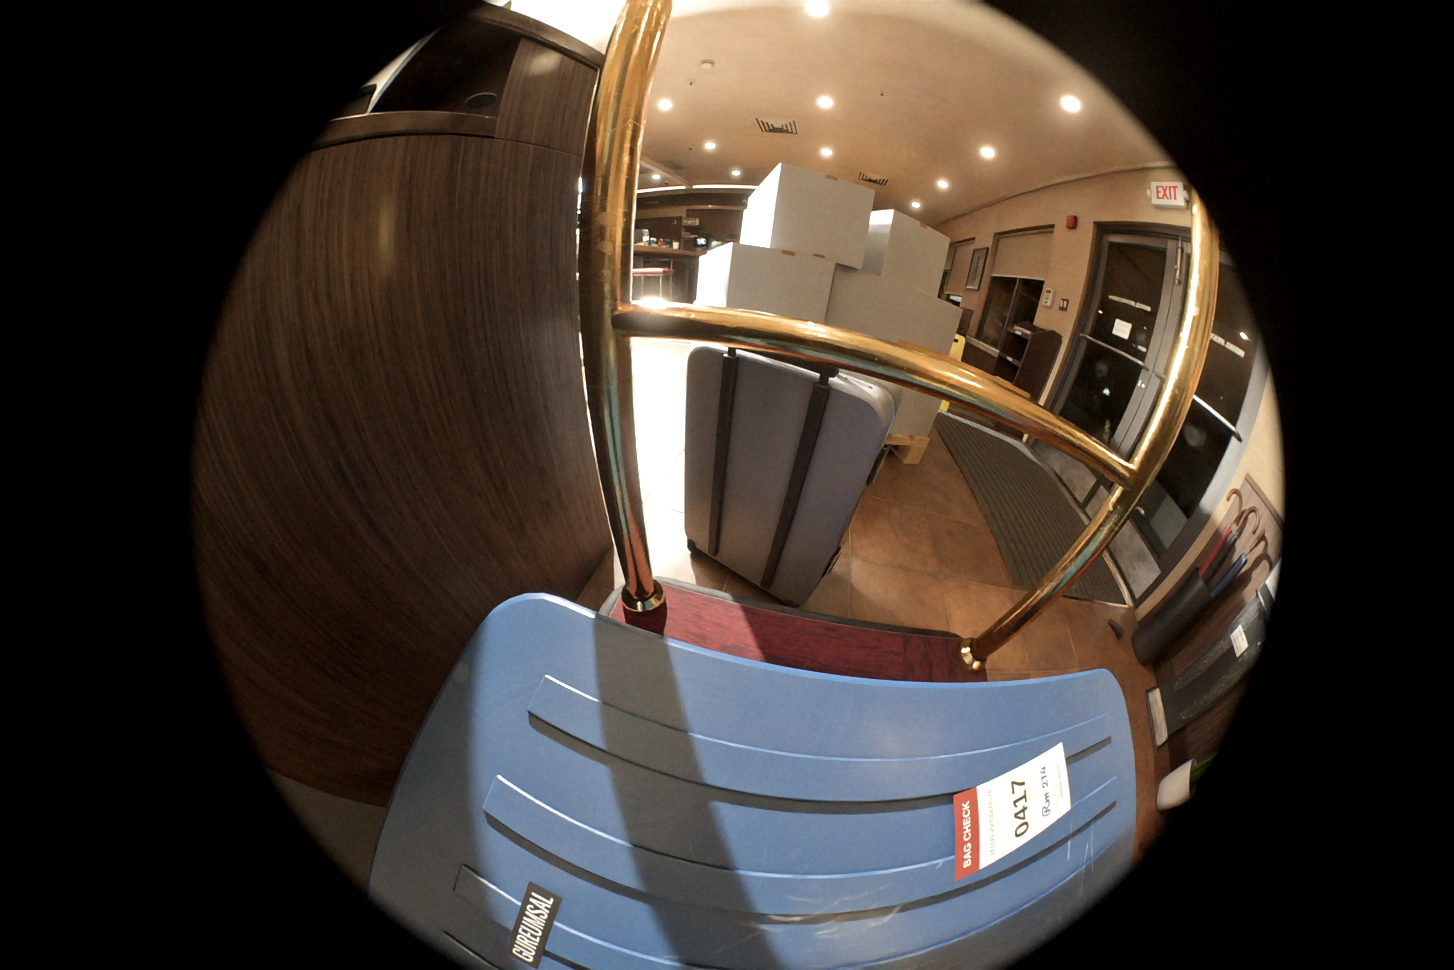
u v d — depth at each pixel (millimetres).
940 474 1297
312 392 82
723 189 4850
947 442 1600
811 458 471
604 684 128
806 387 417
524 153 171
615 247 148
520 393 376
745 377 466
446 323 217
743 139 2346
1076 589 761
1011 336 1885
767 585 672
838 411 408
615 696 124
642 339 2574
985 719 113
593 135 91
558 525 547
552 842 57
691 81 1053
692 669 141
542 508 491
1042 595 244
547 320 375
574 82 127
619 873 54
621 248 151
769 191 702
